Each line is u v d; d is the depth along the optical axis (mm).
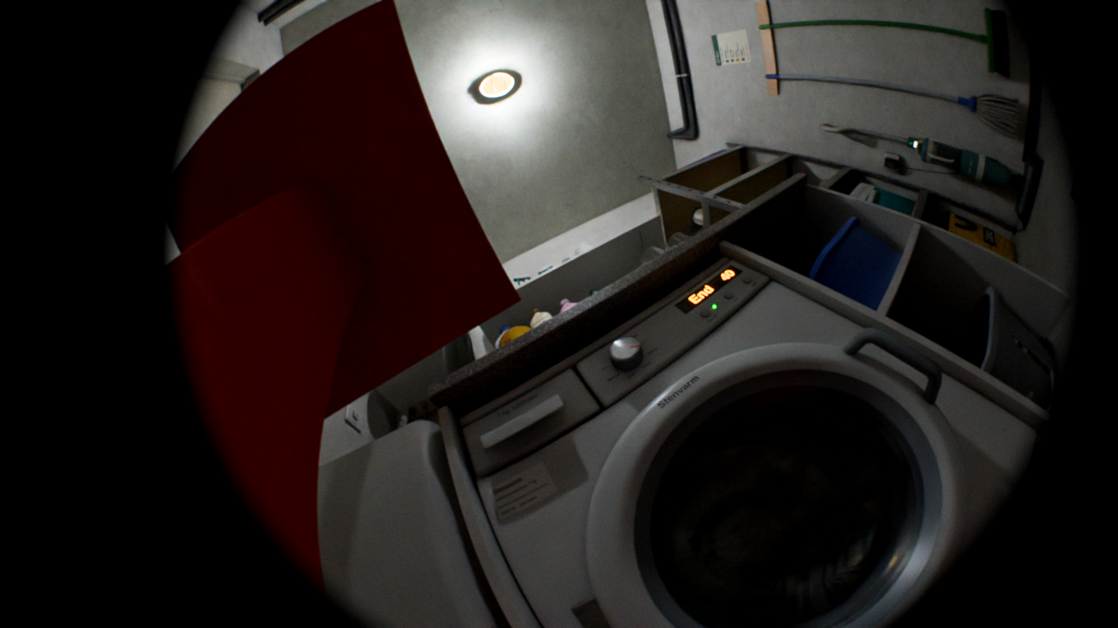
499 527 251
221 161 88
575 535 242
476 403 434
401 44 167
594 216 2295
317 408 79
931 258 508
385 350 247
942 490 123
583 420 380
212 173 82
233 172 102
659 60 2066
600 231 2101
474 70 1446
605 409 402
